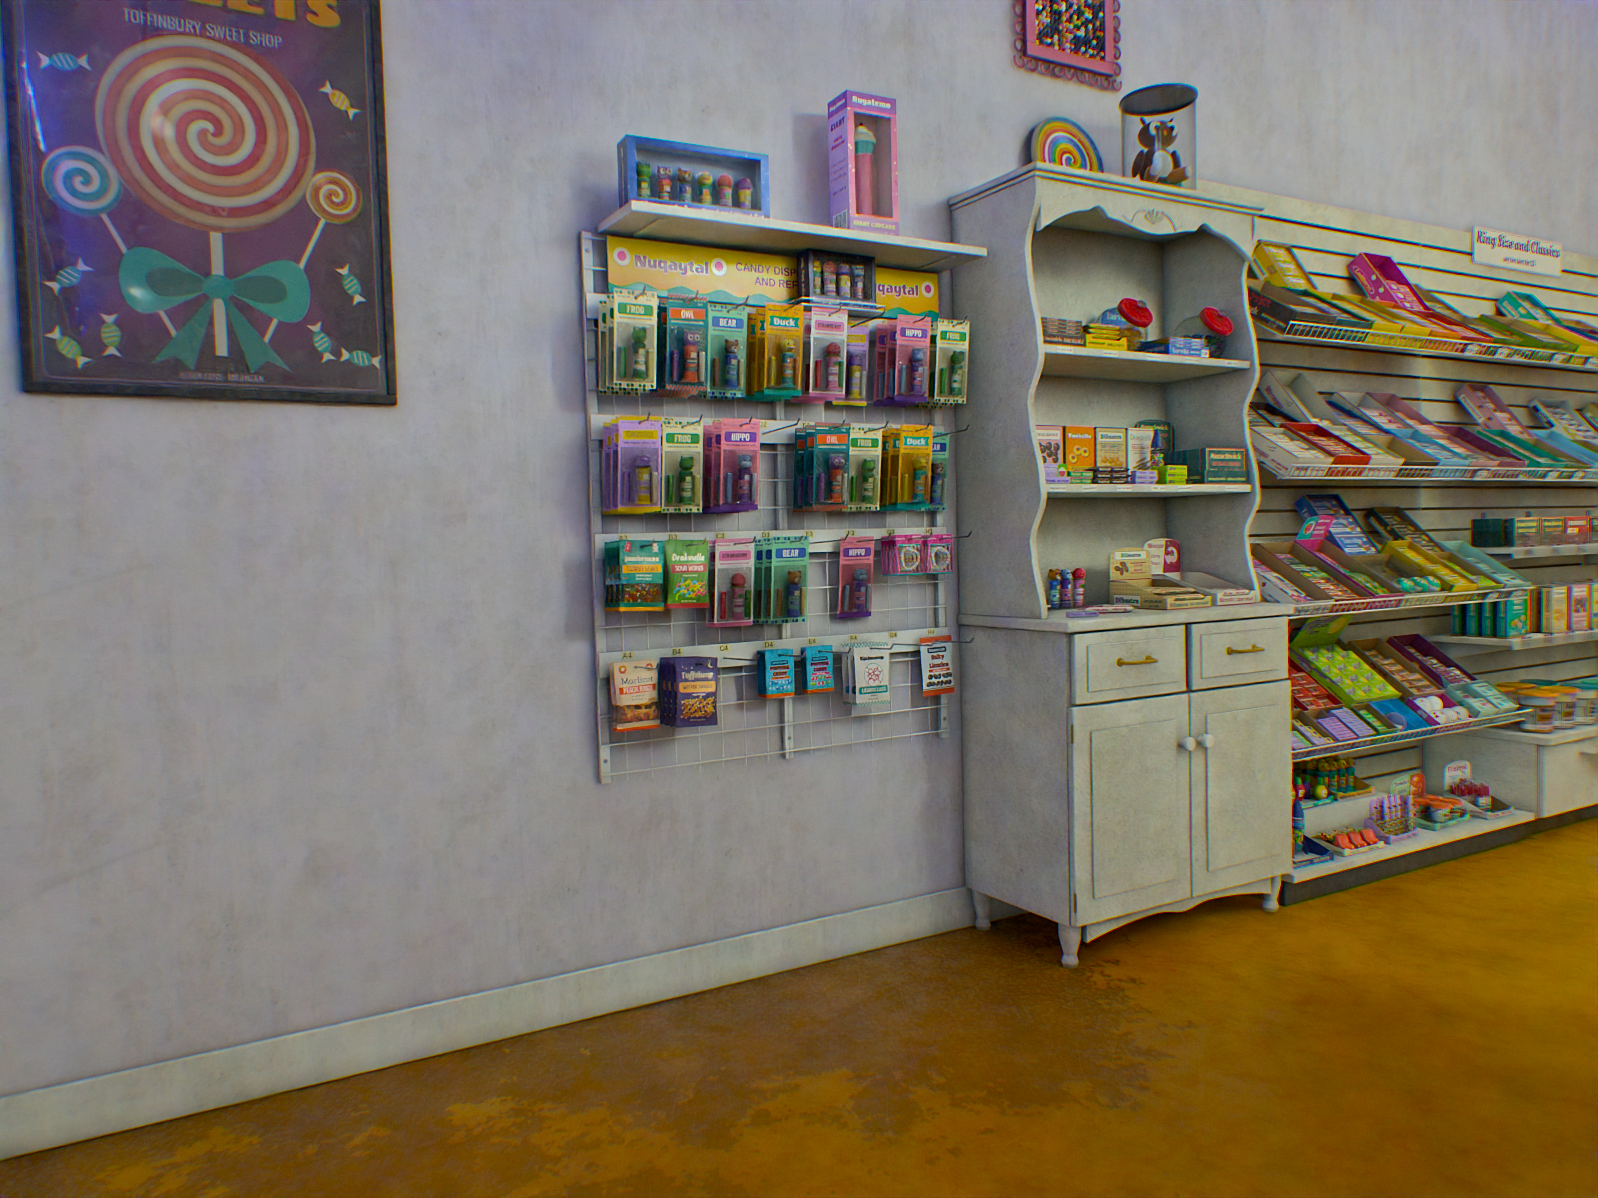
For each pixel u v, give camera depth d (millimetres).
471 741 2391
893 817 2937
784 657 2673
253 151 2145
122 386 2043
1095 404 3235
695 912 2662
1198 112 3427
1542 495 4404
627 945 2579
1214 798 2920
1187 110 3403
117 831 2075
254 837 2189
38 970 2020
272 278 2167
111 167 2032
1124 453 3127
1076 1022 2440
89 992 2060
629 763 2570
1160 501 3375
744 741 2714
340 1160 1964
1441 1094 2088
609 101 2504
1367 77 3826
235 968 2179
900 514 2922
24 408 1988
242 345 2144
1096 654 2701
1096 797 2712
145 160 2058
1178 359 2972
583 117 2475
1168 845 2840
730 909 2708
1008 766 2877
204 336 2112
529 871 2461
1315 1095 2097
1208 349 3040
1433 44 4006
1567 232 4478
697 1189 1845
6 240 1968
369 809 2293
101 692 2057
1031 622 2763
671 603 2492
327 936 2260
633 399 2551
